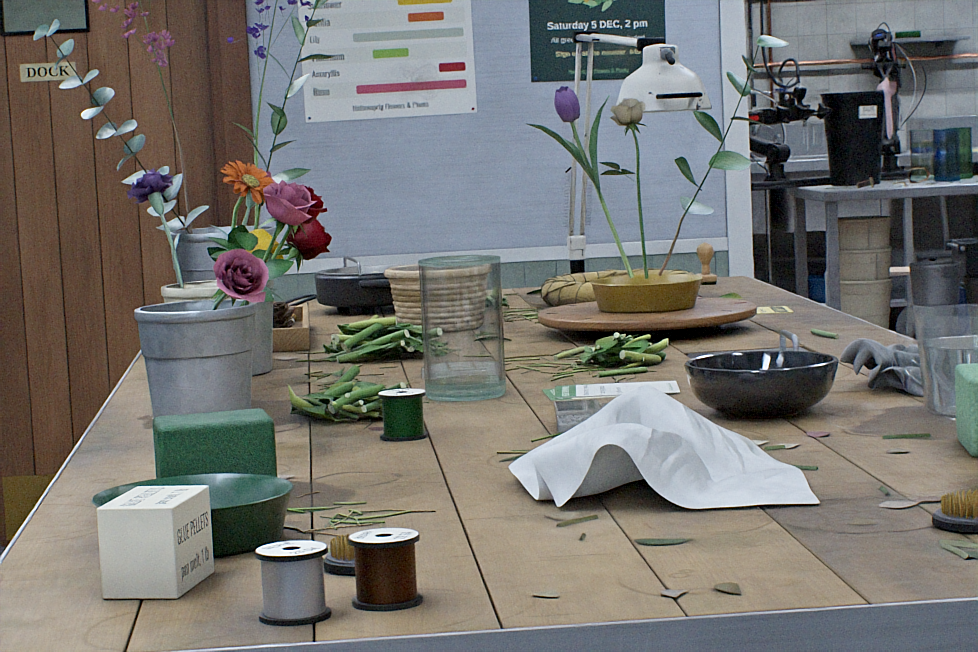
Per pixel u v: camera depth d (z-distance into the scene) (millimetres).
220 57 6131
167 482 1874
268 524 1765
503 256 6264
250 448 1970
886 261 8167
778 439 2189
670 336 3123
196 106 6229
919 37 10628
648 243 6295
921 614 1486
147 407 2654
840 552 1650
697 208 3230
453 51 6197
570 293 3597
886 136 8574
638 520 1810
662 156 6280
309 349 3194
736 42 6257
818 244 10817
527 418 2413
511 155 6243
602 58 6235
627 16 6228
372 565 1532
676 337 3125
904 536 1696
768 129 10727
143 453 2295
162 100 6219
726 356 2434
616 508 1867
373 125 6201
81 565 1736
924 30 10751
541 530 1788
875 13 10722
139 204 6244
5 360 6257
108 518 1600
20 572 1720
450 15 6186
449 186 6237
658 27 6239
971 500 1712
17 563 1756
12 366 6261
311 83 6173
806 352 2415
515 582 1601
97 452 2317
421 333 3055
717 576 1589
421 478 2062
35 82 6184
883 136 8559
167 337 2299
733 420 2328
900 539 1686
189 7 6198
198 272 2880
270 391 2749
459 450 2216
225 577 1666
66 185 6221
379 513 1896
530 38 6212
